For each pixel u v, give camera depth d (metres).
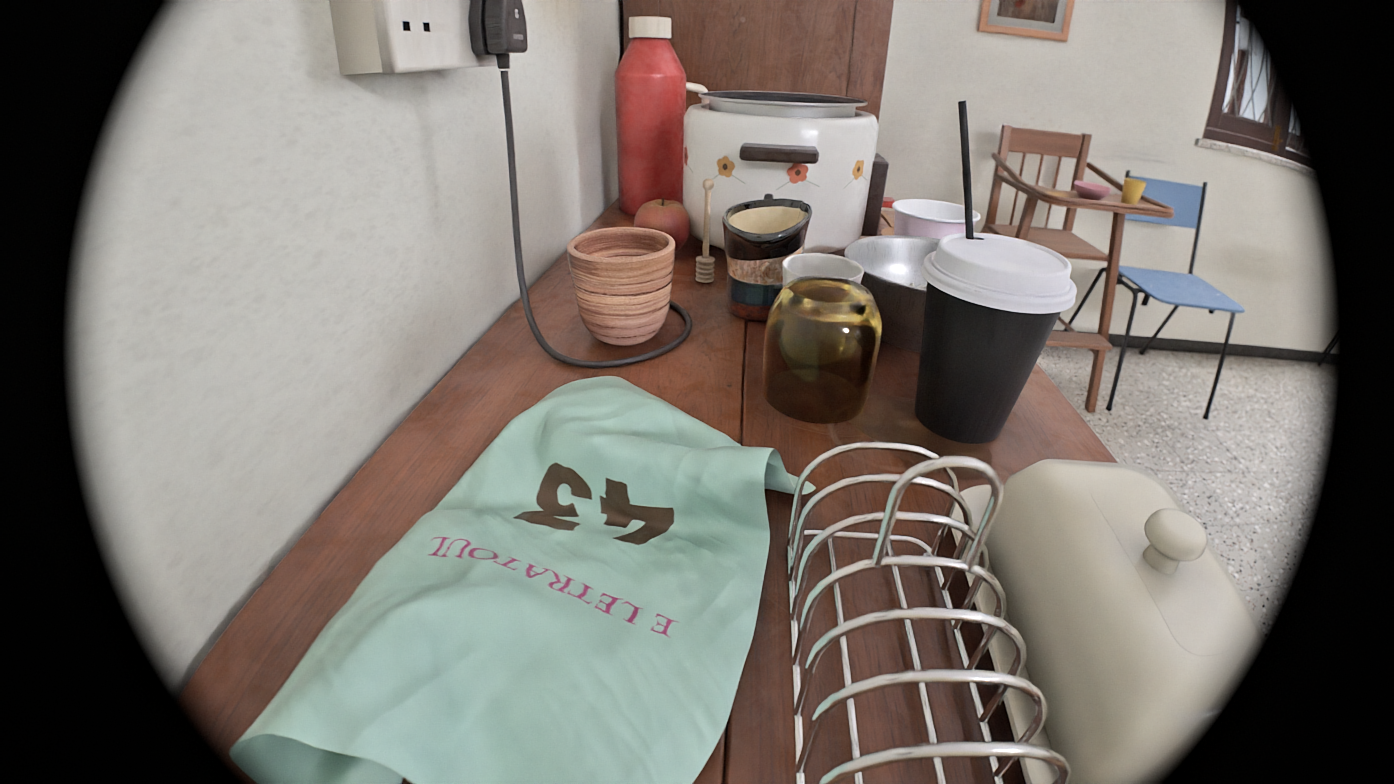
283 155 0.259
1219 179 1.985
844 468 0.336
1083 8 1.781
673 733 0.182
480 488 0.297
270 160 0.251
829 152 0.578
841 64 0.891
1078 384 2.079
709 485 0.265
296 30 0.254
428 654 0.172
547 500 0.301
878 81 0.895
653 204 0.652
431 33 0.317
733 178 0.600
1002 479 0.328
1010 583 0.238
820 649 0.174
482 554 0.232
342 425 0.321
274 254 0.260
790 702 0.209
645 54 0.736
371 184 0.333
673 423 0.334
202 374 0.222
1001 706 0.204
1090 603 0.185
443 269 0.430
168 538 0.202
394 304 0.369
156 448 0.198
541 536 0.264
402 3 0.285
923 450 0.236
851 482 0.220
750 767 0.187
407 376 0.390
